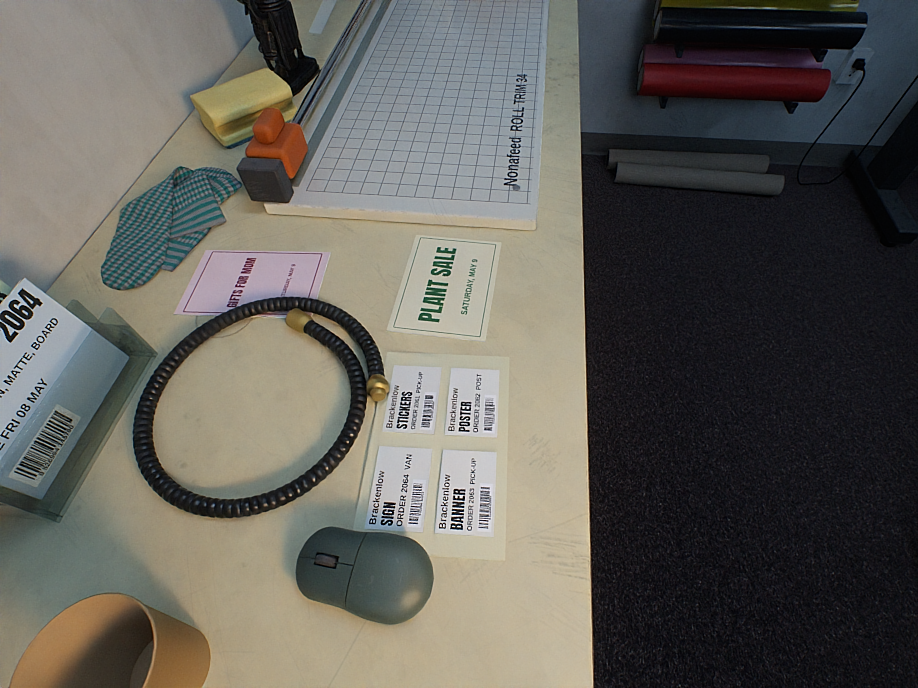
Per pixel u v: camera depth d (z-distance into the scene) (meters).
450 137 0.698
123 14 0.650
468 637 0.360
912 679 1.070
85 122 0.608
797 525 1.261
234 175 0.689
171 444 0.454
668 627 1.136
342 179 0.648
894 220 1.773
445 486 0.422
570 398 0.473
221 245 0.607
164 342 0.523
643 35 1.790
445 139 0.696
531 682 0.344
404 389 0.479
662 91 1.671
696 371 1.533
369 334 0.506
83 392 0.450
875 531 1.248
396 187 0.636
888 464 1.348
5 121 0.515
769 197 2.004
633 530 1.262
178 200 0.633
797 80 1.601
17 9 0.517
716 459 1.367
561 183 0.663
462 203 0.615
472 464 0.433
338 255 0.593
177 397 0.483
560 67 0.846
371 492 0.421
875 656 1.095
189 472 0.438
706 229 1.903
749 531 1.255
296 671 0.350
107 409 0.477
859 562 1.207
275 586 0.383
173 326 0.535
